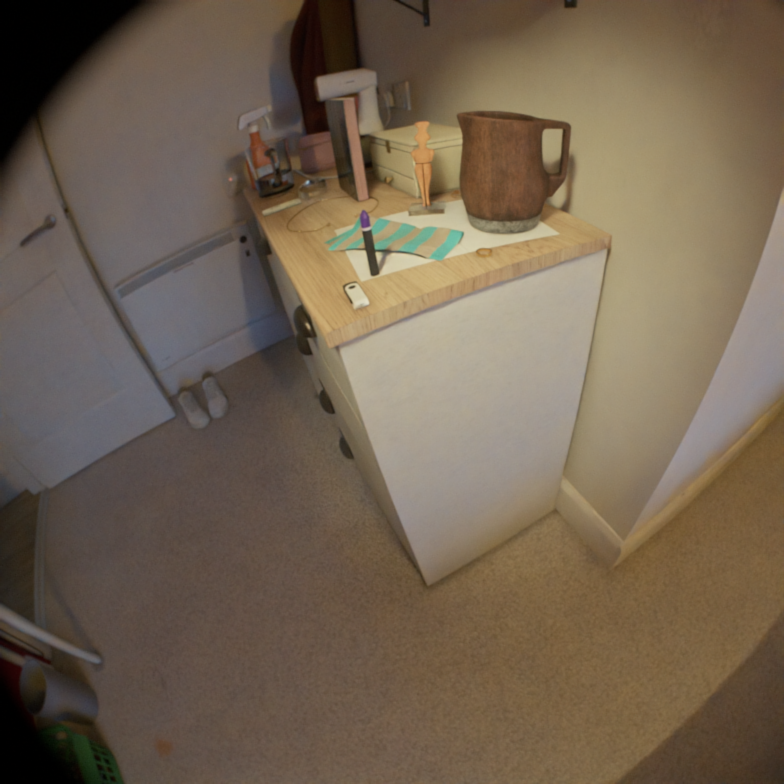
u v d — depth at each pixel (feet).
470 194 1.755
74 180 2.663
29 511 3.864
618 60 1.321
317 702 2.833
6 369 2.851
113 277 3.777
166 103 2.850
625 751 2.499
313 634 3.243
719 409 2.380
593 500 3.457
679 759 2.374
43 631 2.080
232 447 4.649
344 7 2.567
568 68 1.560
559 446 3.145
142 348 4.637
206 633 3.150
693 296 1.749
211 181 3.889
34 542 3.539
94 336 3.573
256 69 3.208
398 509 2.469
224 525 3.947
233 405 5.123
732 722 2.499
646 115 1.409
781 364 2.991
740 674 2.777
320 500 4.166
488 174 1.639
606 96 1.507
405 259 1.750
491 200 1.722
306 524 3.981
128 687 2.621
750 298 1.527
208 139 3.498
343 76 2.298
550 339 2.218
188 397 4.874
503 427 2.525
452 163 2.229
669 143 1.407
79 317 3.319
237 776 2.273
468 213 1.891
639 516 2.949
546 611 3.379
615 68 1.363
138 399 4.465
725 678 2.781
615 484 3.062
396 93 2.918
